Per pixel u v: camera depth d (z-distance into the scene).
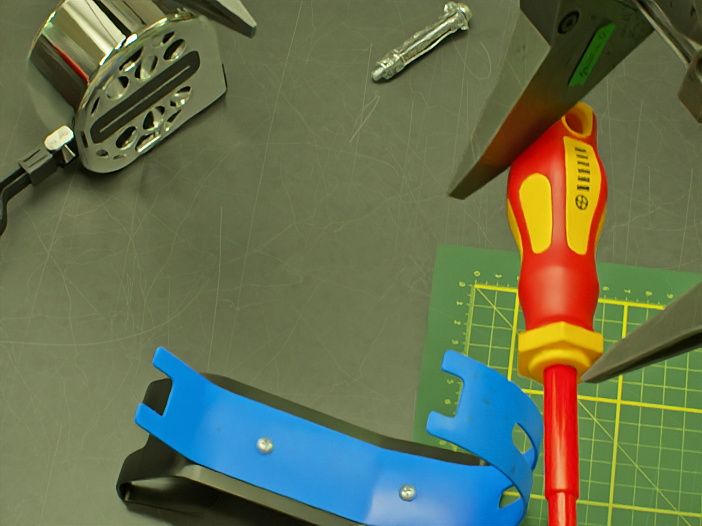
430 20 0.940
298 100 0.918
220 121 0.912
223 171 0.898
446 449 0.806
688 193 0.890
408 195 0.891
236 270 0.872
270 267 0.873
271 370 0.847
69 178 0.897
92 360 0.850
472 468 0.798
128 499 0.815
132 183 0.895
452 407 0.834
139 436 0.831
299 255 0.875
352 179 0.895
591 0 0.528
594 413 0.832
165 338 0.855
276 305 0.863
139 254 0.876
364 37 0.936
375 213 0.886
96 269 0.873
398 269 0.872
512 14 0.942
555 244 0.544
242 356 0.850
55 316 0.861
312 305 0.863
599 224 0.555
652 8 0.529
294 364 0.848
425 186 0.893
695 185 0.893
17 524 0.811
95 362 0.849
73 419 0.836
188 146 0.905
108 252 0.877
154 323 0.859
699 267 0.871
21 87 0.923
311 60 0.929
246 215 0.886
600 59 0.557
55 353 0.852
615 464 0.820
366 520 0.789
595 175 0.557
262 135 0.908
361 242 0.879
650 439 0.826
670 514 0.809
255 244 0.879
